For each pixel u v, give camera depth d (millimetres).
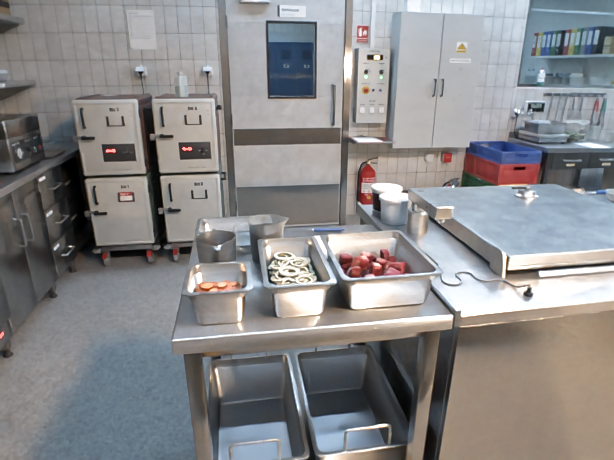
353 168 4228
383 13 3781
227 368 1732
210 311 1024
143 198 3297
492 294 1203
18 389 2109
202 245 1178
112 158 3154
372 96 3908
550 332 1178
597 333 1211
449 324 1107
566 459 1386
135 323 2685
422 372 1173
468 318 1111
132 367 2287
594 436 1370
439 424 1263
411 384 1470
